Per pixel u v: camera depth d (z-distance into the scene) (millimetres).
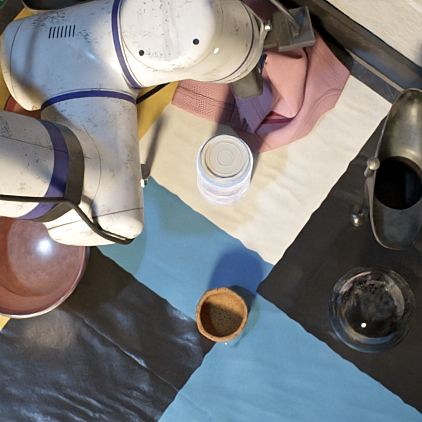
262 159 1592
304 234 1570
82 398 1524
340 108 1607
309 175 1587
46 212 1205
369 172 1424
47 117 1280
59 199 1182
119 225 1248
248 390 1524
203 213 1576
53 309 1548
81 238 1279
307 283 1550
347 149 1595
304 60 1538
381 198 1527
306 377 1531
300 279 1552
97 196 1234
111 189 1245
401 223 1445
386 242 1426
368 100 1610
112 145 1259
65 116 1262
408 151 1462
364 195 1502
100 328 1542
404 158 1470
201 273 1558
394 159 1476
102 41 1267
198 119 1603
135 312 1548
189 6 1205
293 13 1400
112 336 1540
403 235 1436
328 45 1627
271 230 1571
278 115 1602
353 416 1521
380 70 1607
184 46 1207
